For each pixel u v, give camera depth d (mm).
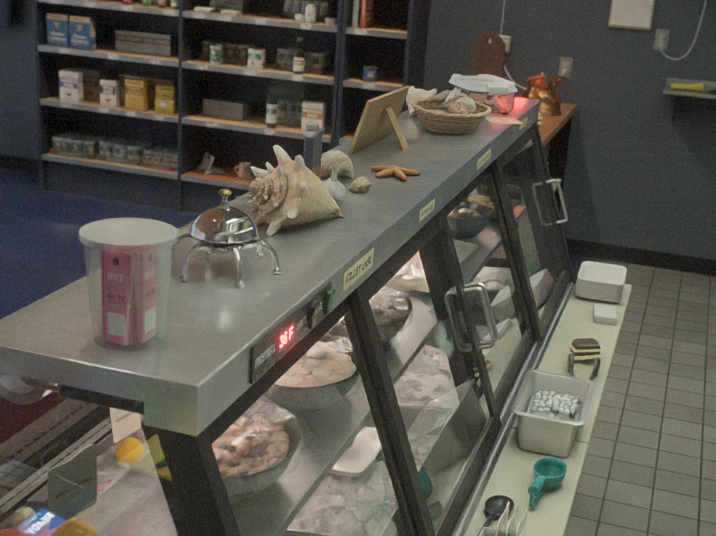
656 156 6054
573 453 2378
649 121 6013
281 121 6528
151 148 6825
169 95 6581
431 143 2683
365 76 6145
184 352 1316
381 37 6356
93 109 6708
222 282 1574
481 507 2131
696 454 3991
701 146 5962
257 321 1432
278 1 6499
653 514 3554
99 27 6938
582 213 6280
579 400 2506
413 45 6011
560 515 2122
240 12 6318
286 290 1558
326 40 6471
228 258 1685
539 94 5647
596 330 3130
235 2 6396
